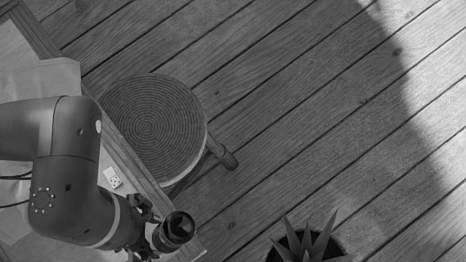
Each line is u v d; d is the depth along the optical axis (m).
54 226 1.136
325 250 2.278
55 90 1.907
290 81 2.688
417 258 2.479
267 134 2.630
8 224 1.804
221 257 2.502
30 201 1.163
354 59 2.706
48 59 1.934
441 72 2.678
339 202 2.546
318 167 2.586
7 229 1.800
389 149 2.597
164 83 2.208
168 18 2.787
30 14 1.971
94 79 2.718
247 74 2.703
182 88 2.201
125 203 1.285
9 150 1.210
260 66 2.710
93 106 1.210
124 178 1.832
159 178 2.120
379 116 2.635
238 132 2.636
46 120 1.181
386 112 2.639
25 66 1.931
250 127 2.640
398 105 2.645
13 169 1.815
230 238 2.521
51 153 1.163
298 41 2.736
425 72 2.680
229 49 2.735
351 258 2.084
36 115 1.191
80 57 2.746
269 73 2.701
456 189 2.548
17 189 1.820
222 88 2.689
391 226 2.514
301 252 2.188
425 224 2.513
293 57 2.717
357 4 2.773
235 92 2.683
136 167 1.841
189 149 2.143
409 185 2.555
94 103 1.217
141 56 2.739
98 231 1.206
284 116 2.650
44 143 1.170
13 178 1.279
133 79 2.215
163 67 2.722
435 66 2.686
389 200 2.542
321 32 2.744
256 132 2.633
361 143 2.607
